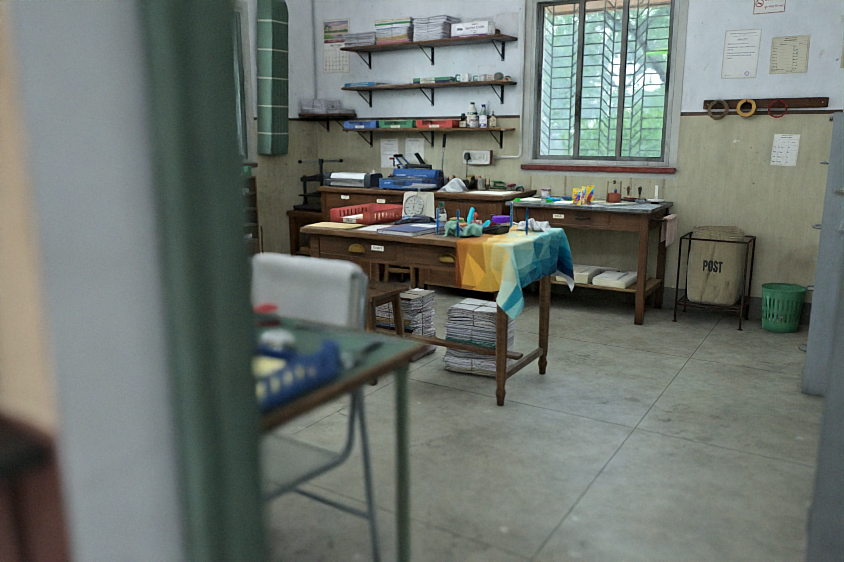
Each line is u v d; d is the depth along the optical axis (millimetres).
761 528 2215
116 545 813
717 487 2470
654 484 2493
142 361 816
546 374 3623
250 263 884
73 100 711
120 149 762
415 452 2749
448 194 5089
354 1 5931
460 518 2279
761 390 3389
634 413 3119
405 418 1641
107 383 780
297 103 6143
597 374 3620
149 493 845
